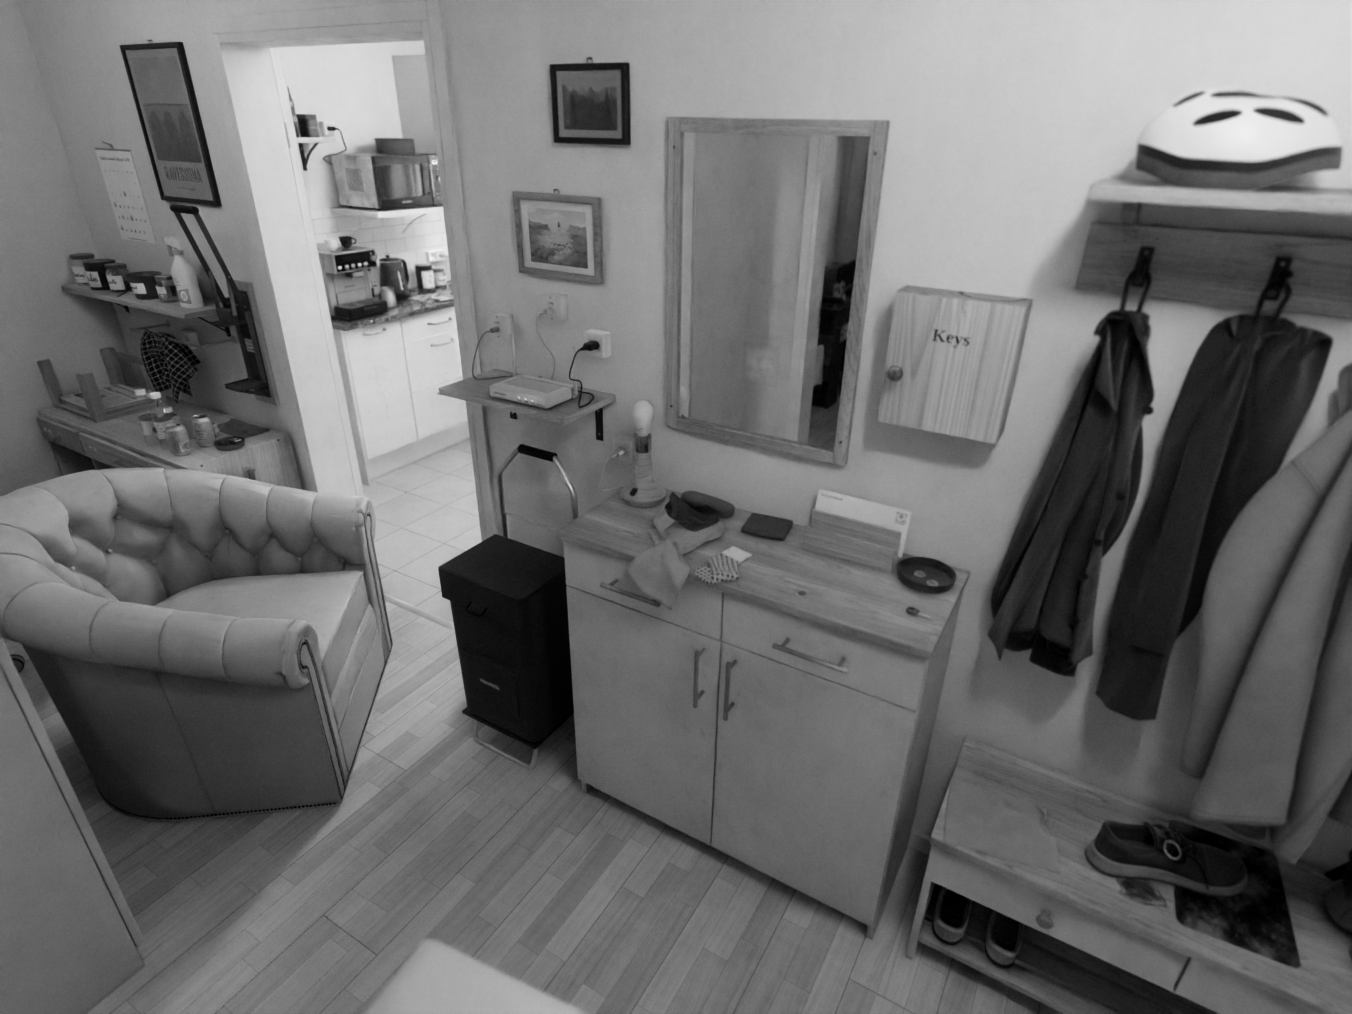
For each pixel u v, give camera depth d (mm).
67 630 1817
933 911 1896
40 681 2739
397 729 2555
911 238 1560
